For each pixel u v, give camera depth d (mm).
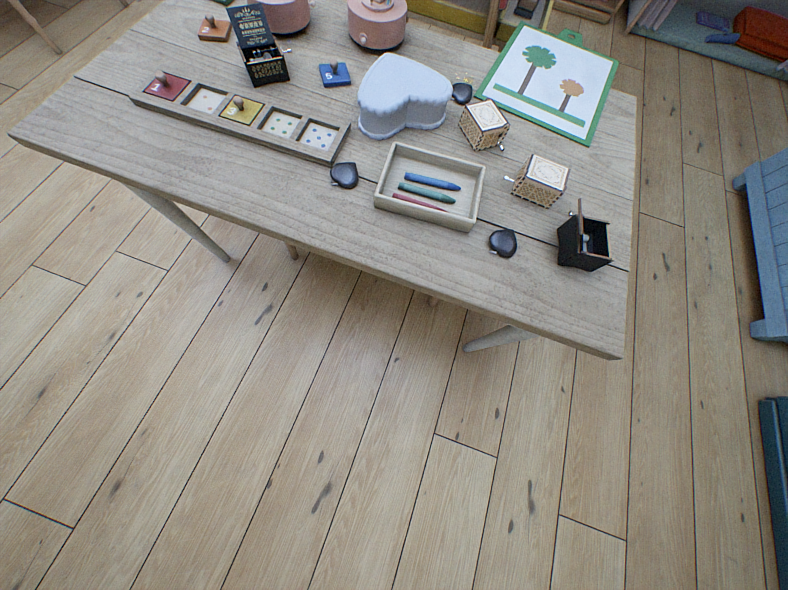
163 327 796
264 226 380
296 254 879
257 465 702
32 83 1055
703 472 786
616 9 1476
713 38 1450
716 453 807
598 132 499
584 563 691
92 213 897
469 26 626
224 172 403
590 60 565
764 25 1440
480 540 689
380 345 831
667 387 861
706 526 741
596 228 395
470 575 664
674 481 772
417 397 790
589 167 468
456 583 656
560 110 505
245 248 900
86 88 434
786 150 1036
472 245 396
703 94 1388
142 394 734
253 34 439
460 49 546
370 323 851
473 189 423
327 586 635
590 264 379
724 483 781
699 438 817
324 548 658
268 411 746
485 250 395
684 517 744
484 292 373
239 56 487
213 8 525
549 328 363
